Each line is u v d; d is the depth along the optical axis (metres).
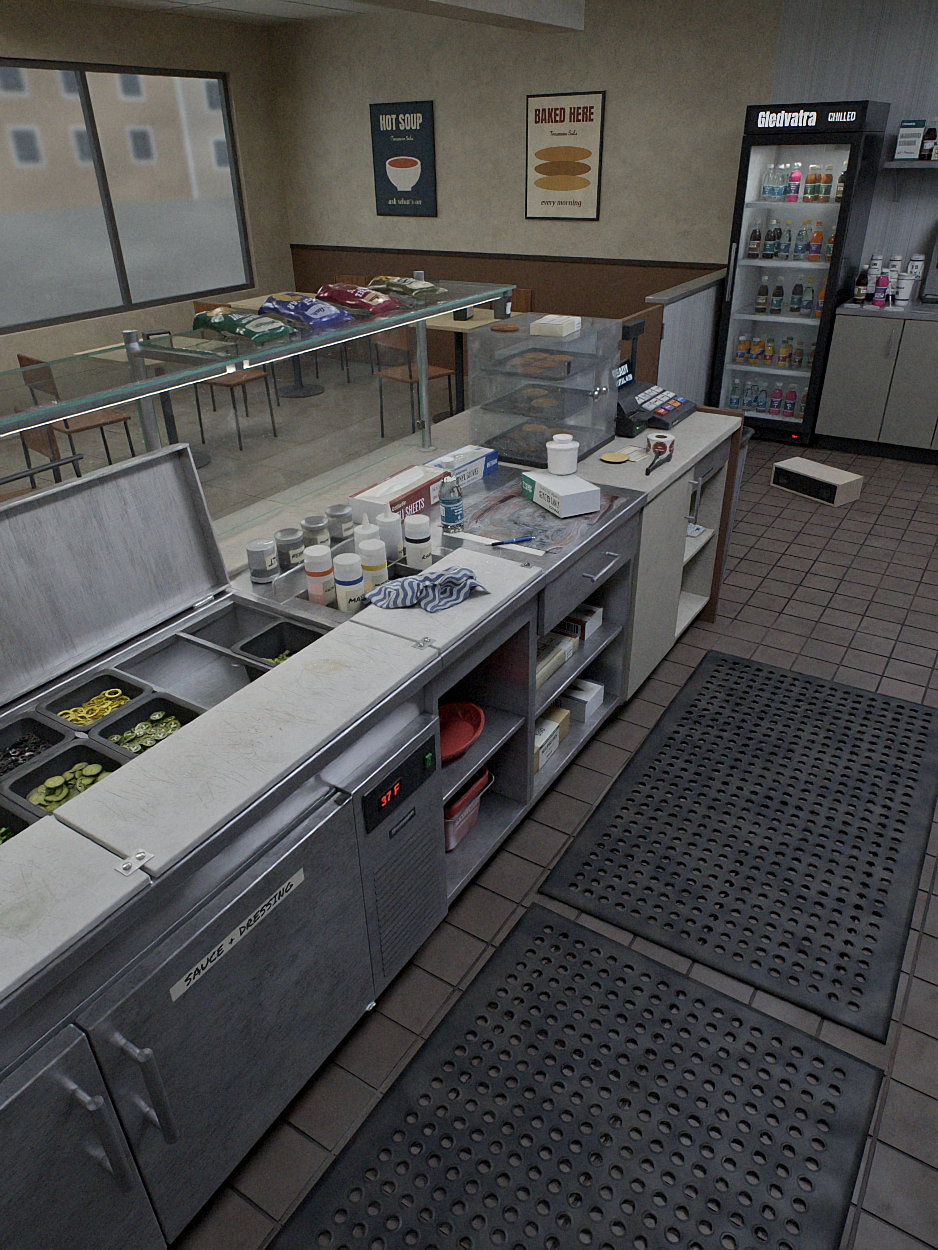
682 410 3.188
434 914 2.066
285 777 1.425
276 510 2.445
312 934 1.622
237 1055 1.515
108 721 1.599
